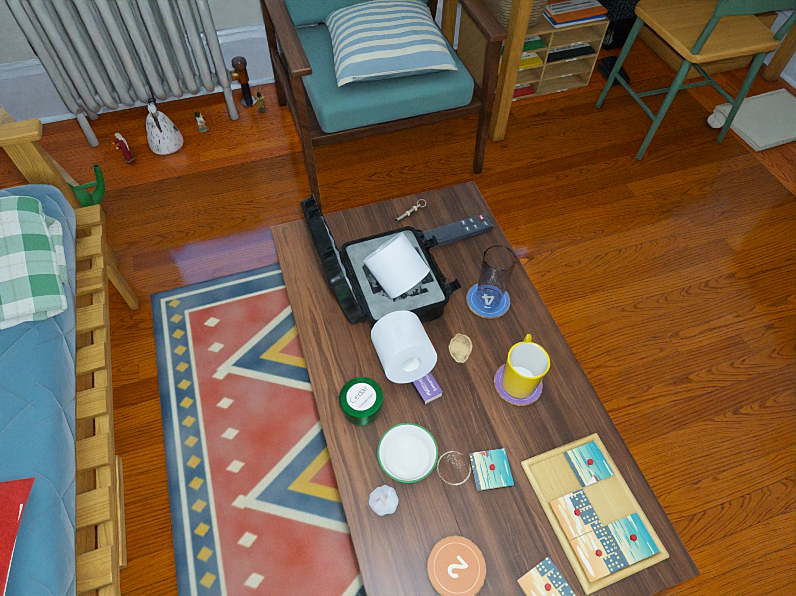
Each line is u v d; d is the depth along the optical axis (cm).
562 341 117.7
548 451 103.1
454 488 99.5
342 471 100.8
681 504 142.5
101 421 123.2
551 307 176.8
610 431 106.4
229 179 207.5
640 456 149.5
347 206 200.5
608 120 231.1
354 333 117.7
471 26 225.9
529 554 93.4
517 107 235.1
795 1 168.5
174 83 206.2
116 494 116.9
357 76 168.2
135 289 178.1
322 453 148.1
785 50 237.3
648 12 195.3
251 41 225.8
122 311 173.2
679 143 223.5
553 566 91.9
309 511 139.5
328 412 107.3
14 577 90.8
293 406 155.6
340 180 208.1
